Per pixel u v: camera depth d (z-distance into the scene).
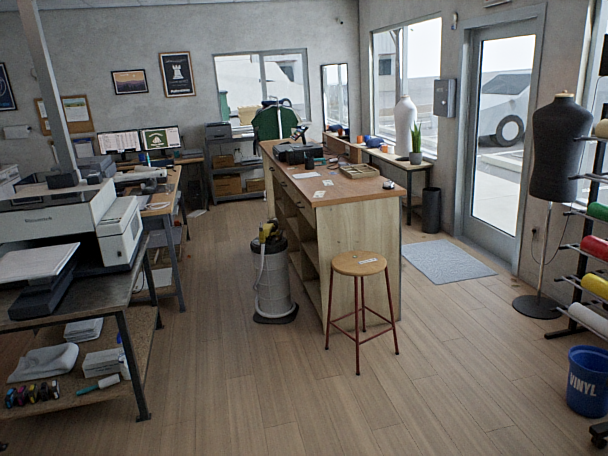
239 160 6.691
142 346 2.762
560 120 2.691
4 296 2.334
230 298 3.691
